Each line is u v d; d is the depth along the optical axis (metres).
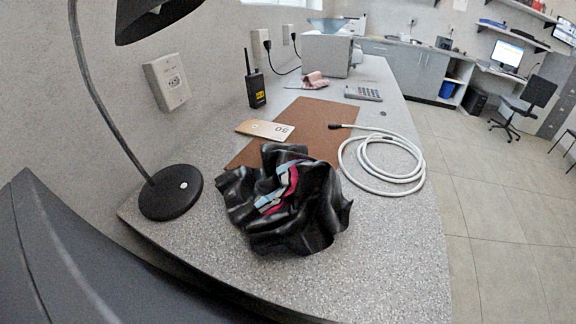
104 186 0.289
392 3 2.023
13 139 0.123
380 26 2.299
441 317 0.161
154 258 0.427
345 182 0.355
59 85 0.178
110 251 0.179
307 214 0.276
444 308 0.168
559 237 0.666
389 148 0.428
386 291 0.202
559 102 1.269
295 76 0.855
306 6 1.704
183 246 0.259
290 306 0.198
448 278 0.198
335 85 0.751
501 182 1.175
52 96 0.171
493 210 0.993
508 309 0.506
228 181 0.325
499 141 1.631
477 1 1.508
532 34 1.338
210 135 0.497
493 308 0.543
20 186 0.107
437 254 0.229
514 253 0.722
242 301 0.754
